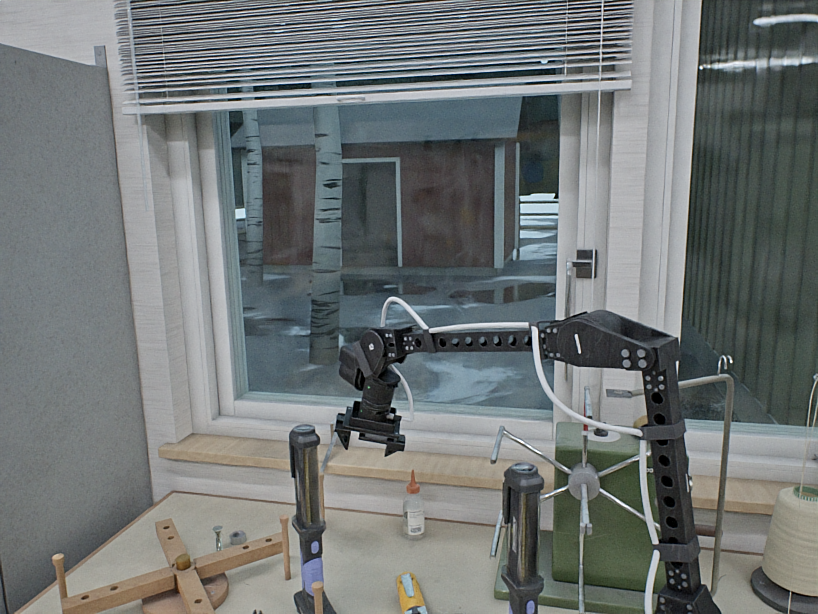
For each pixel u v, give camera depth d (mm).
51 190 1262
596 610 1096
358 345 1115
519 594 881
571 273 1280
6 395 1173
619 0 1119
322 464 1425
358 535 1357
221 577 1190
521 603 891
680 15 1189
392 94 1230
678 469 790
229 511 1468
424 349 1050
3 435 1169
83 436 1364
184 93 1454
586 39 1132
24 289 1205
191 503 1509
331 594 1163
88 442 1379
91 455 1389
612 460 1082
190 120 1480
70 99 1303
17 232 1187
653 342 797
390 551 1296
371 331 1091
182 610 1099
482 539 1333
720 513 1024
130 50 1351
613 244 1228
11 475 1188
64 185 1294
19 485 1207
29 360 1221
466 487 1399
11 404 1184
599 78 1122
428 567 1239
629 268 1230
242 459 1481
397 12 1206
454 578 1203
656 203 1261
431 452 1479
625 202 1208
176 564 1139
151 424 1565
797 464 1298
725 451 1004
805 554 1071
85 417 1369
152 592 1112
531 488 853
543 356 875
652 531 816
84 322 1358
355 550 1302
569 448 1097
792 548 1083
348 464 1422
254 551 1202
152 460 1586
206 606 1040
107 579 1220
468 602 1133
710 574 1201
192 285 1543
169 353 1521
